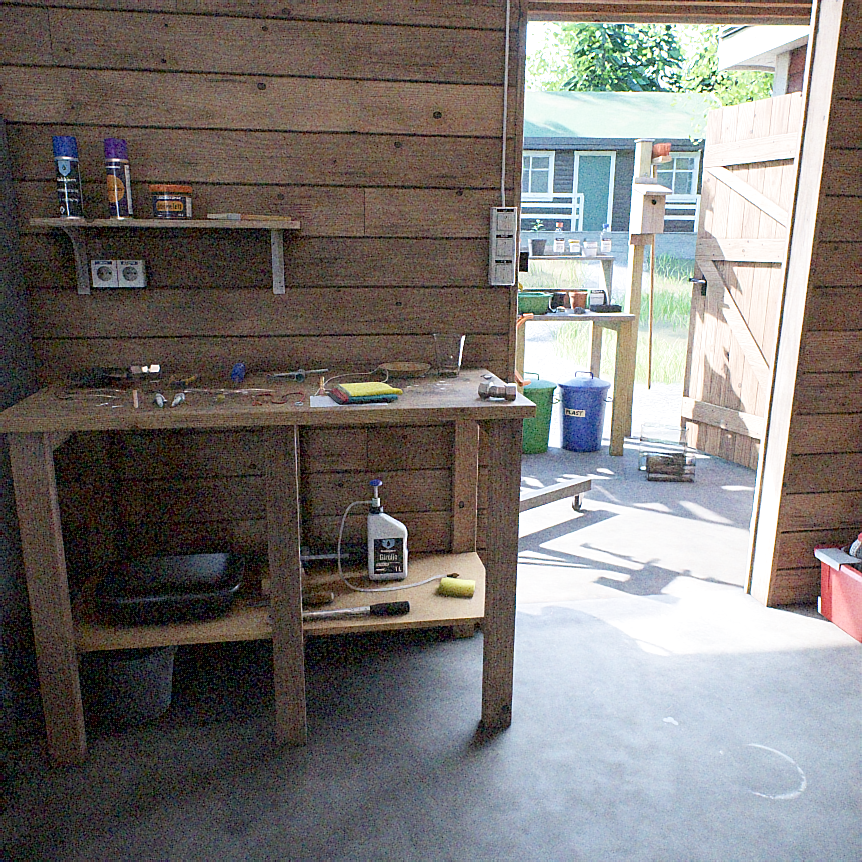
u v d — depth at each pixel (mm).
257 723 2022
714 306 4460
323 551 2268
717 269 4401
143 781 1802
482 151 2167
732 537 3331
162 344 2157
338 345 2236
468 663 2318
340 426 2297
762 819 1699
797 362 2480
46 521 1695
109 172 1940
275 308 2182
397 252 2198
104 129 2001
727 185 4287
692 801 1752
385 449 2337
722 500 3811
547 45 43138
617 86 34245
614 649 2405
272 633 1848
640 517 3565
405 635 2480
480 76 2118
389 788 1786
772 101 3958
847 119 2315
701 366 4601
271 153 2080
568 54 35931
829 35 2280
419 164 2148
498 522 1870
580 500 3644
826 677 2259
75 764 1848
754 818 1702
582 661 2334
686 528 3432
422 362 2289
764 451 2660
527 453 4616
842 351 2504
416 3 2047
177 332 2156
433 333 2275
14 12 1907
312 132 2094
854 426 2579
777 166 3964
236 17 1997
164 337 2163
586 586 2844
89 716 2046
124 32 1955
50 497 1685
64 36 1936
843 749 1937
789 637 2487
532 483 4055
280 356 2217
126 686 1964
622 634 2498
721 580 2905
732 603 2719
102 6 1934
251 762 1871
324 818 1691
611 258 4616
